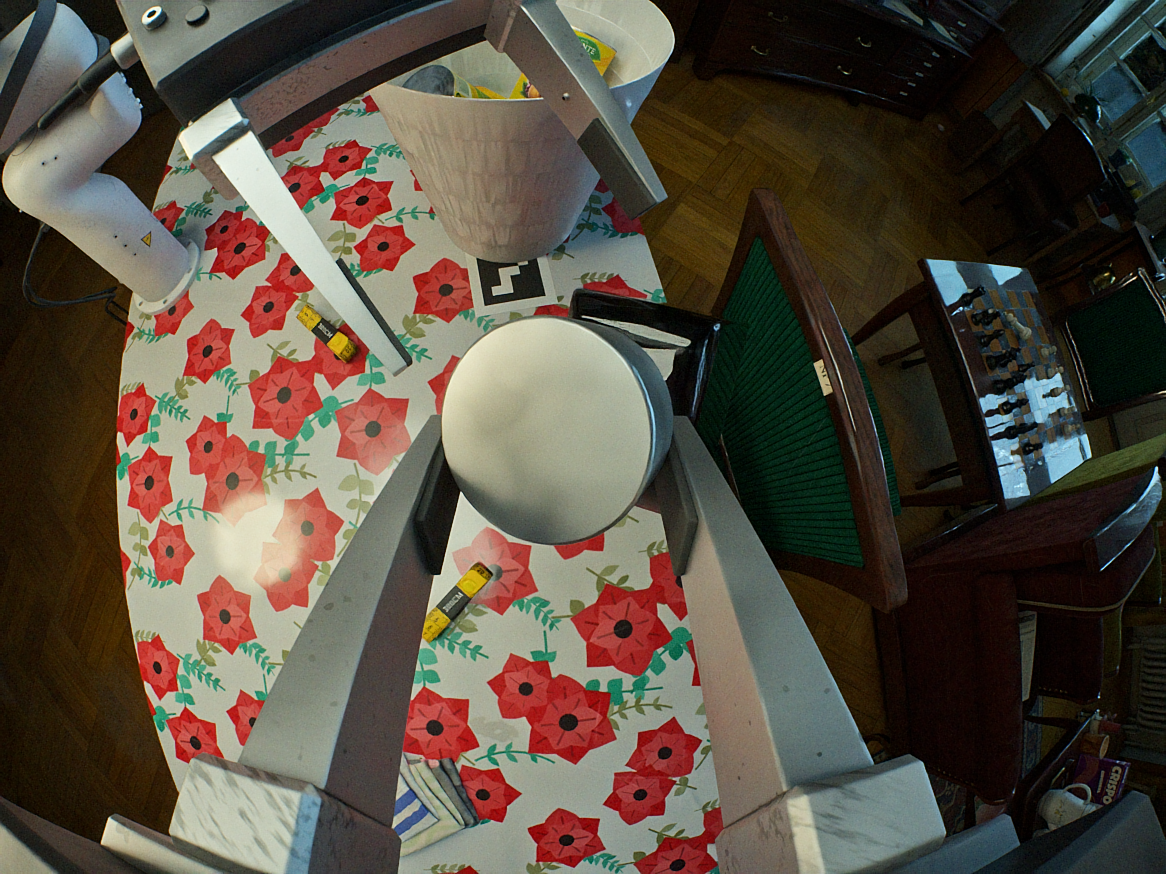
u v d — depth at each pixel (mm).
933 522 1437
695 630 76
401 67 116
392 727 57
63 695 846
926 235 1745
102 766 827
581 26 367
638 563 488
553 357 74
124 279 378
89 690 885
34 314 1057
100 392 1086
